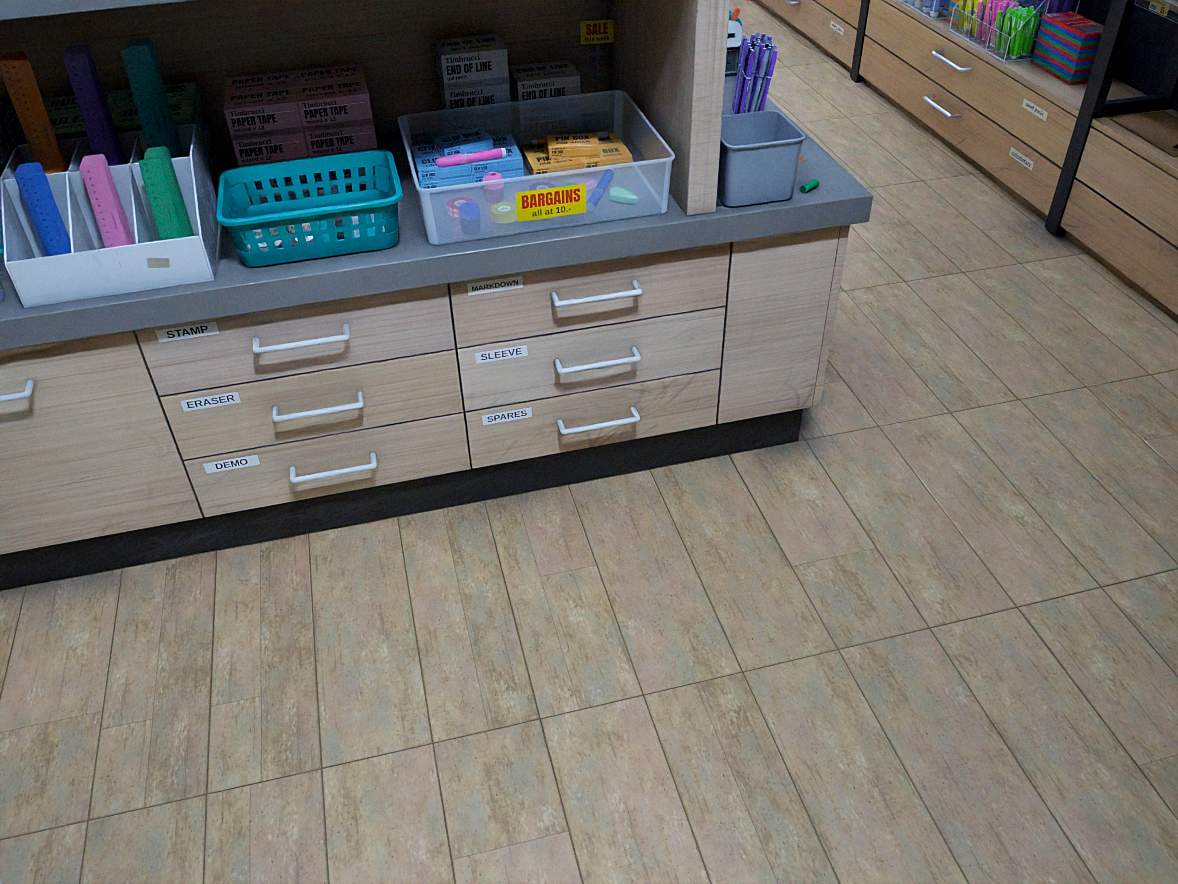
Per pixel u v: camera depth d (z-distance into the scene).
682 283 1.677
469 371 1.679
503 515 1.874
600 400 1.793
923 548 1.788
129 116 1.570
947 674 1.575
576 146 1.693
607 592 1.723
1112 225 2.449
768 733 1.499
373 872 1.341
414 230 1.569
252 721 1.530
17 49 1.603
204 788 1.442
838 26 3.611
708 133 1.505
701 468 1.966
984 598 1.694
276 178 1.571
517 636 1.651
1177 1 2.162
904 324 2.349
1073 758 1.454
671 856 1.352
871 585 1.722
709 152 1.526
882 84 3.388
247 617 1.692
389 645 1.641
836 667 1.590
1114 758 1.452
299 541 1.830
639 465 1.953
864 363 2.230
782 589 1.719
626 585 1.733
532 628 1.663
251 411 1.618
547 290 1.617
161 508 1.695
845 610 1.680
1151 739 1.475
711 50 1.423
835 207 1.632
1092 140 2.463
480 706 1.545
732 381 1.845
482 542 1.820
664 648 1.626
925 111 3.163
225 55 1.692
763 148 1.546
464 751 1.484
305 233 1.463
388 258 1.502
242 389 1.588
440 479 1.844
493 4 1.753
